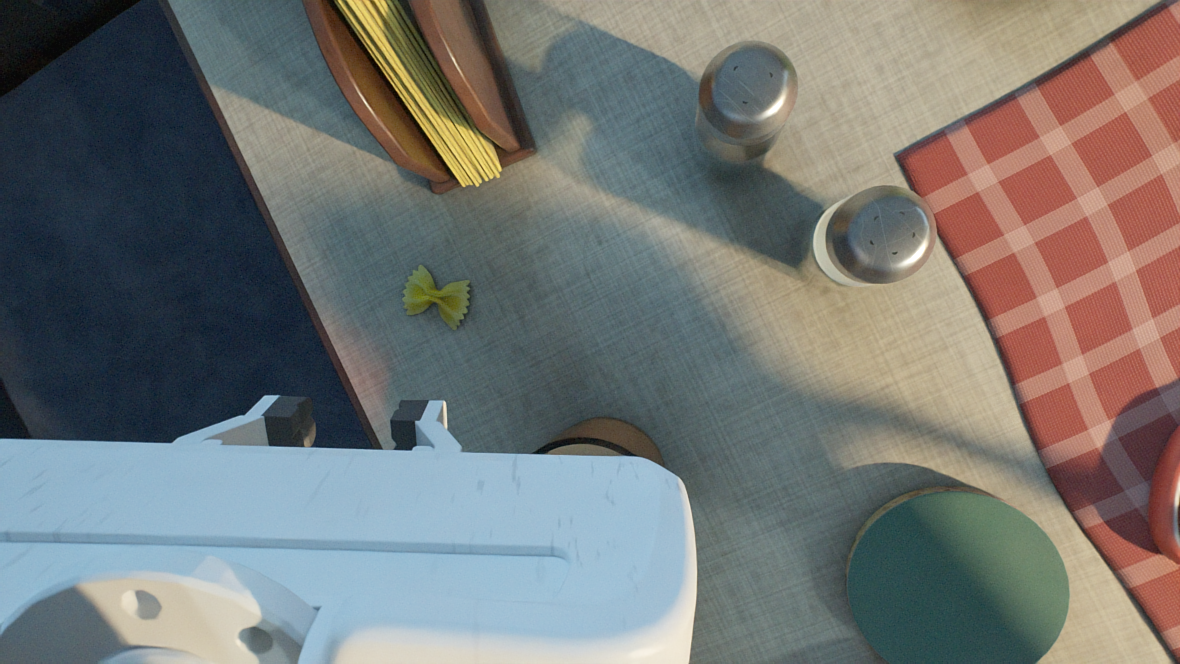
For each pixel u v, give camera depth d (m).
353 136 0.350
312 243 0.359
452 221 0.343
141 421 0.754
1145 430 0.292
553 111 0.329
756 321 0.319
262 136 0.359
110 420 0.758
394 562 0.132
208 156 0.703
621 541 0.134
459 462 0.162
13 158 0.755
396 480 0.154
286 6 0.351
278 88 0.355
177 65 0.707
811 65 0.306
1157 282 0.287
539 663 0.100
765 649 0.331
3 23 0.982
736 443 0.326
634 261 0.328
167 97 0.708
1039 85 0.289
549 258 0.335
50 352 0.762
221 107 0.362
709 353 0.325
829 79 0.305
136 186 0.724
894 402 0.311
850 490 0.318
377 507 0.144
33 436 0.784
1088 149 0.287
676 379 0.329
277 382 0.718
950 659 0.304
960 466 0.308
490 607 0.105
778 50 0.232
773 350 0.319
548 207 0.333
